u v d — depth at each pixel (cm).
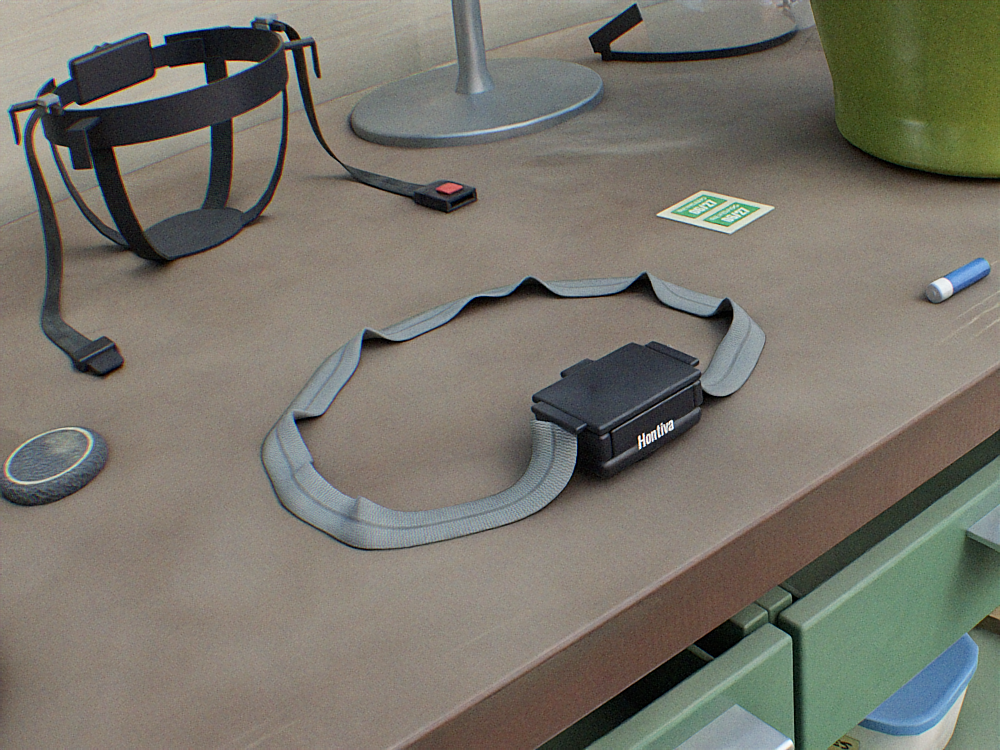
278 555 46.3
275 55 67.1
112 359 59.5
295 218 75.8
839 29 74.3
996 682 96.9
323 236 73.0
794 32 107.5
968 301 62.9
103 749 37.0
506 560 46.0
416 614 43.4
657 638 45.8
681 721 51.1
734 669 53.3
